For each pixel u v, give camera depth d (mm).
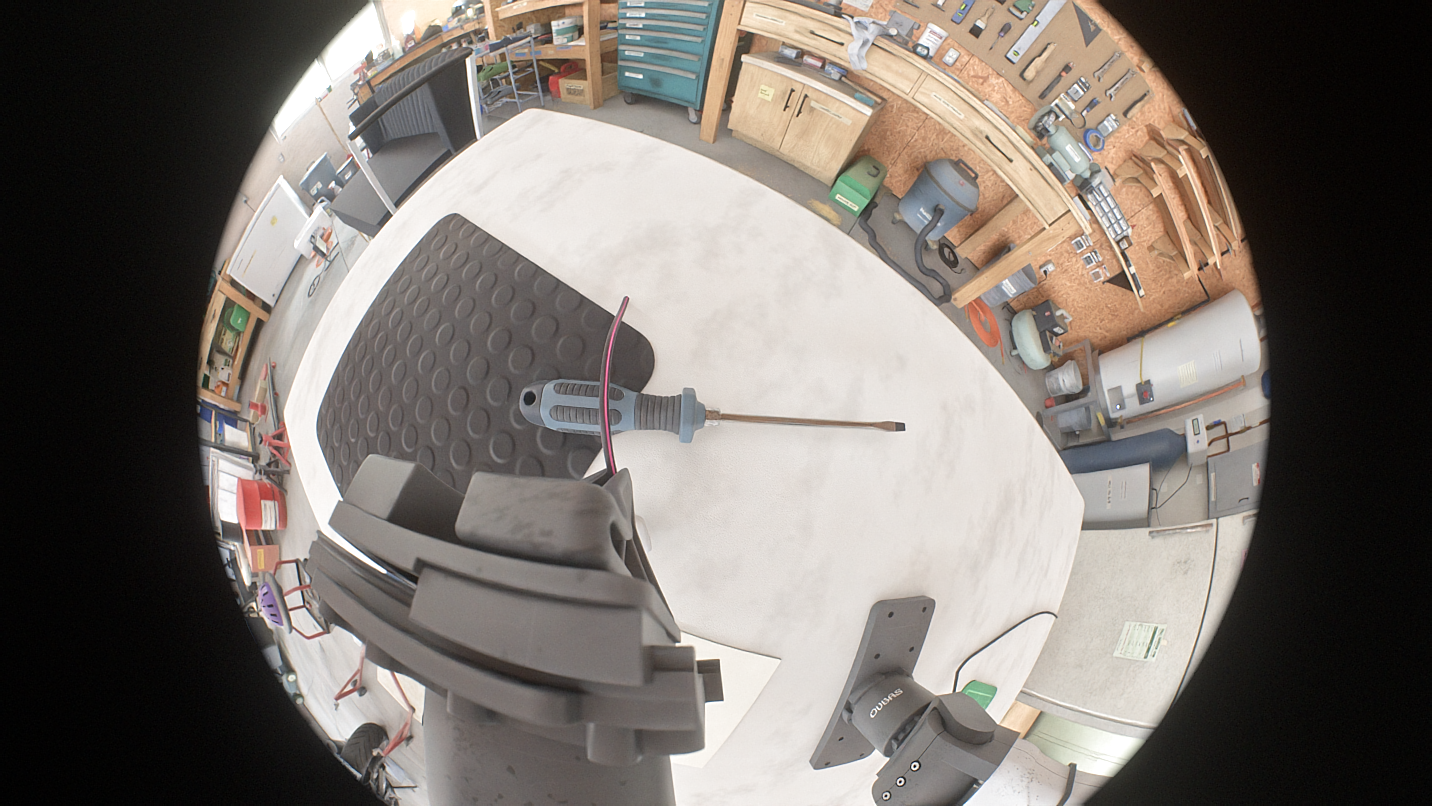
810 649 171
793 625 174
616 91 1322
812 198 1313
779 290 235
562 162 232
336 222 670
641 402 165
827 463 208
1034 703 481
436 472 146
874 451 217
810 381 220
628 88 1170
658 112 1334
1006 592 213
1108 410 893
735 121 1191
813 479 203
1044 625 215
